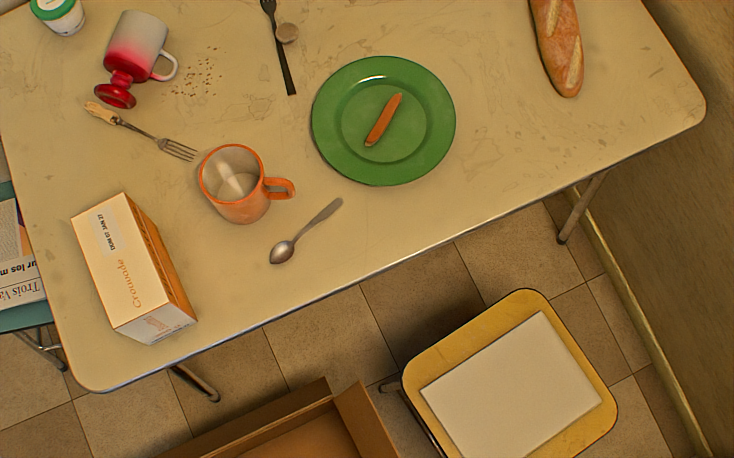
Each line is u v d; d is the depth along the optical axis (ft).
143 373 3.006
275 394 5.383
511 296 4.074
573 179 3.223
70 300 3.095
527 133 3.288
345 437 5.262
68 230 3.187
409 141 3.267
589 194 4.599
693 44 3.372
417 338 5.489
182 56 3.428
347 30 3.452
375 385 5.394
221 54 3.426
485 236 5.707
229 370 5.437
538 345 3.958
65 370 5.414
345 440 5.256
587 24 3.454
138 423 5.326
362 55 3.412
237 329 3.053
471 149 3.269
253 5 3.503
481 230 5.722
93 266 2.663
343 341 5.491
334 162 3.198
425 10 3.480
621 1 3.494
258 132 3.306
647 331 5.271
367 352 5.465
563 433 3.852
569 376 3.913
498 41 3.427
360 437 4.080
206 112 3.340
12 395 5.385
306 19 3.474
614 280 5.506
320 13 3.482
